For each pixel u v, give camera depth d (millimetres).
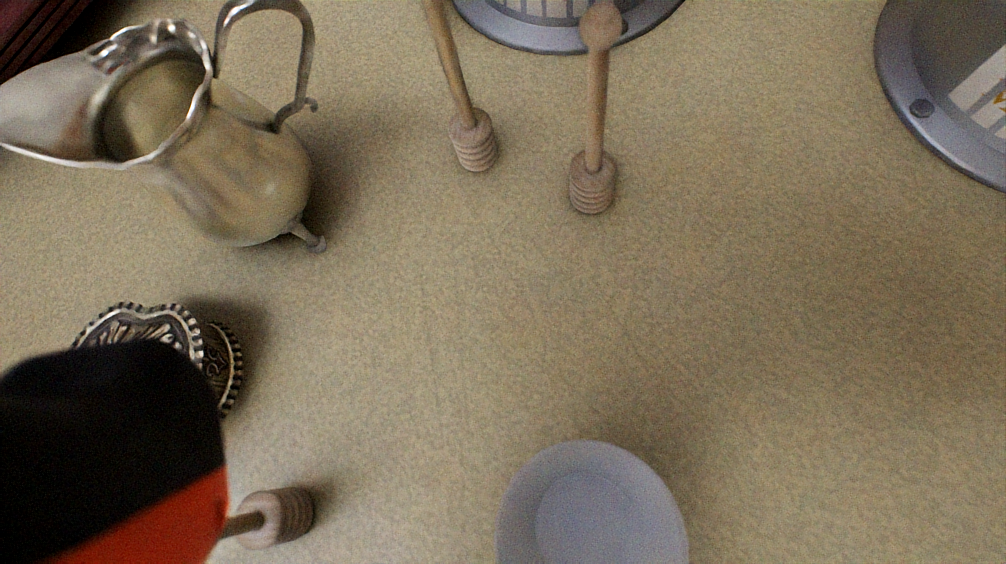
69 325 259
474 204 254
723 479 202
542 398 220
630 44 274
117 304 224
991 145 226
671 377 216
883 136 240
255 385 237
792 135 246
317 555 210
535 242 243
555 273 237
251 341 244
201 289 257
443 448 218
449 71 201
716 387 213
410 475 216
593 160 212
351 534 211
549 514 205
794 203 235
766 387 211
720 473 202
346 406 229
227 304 252
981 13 209
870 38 258
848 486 196
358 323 241
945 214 225
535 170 256
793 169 240
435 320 237
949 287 215
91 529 61
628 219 242
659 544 197
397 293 243
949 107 231
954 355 206
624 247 237
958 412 200
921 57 239
